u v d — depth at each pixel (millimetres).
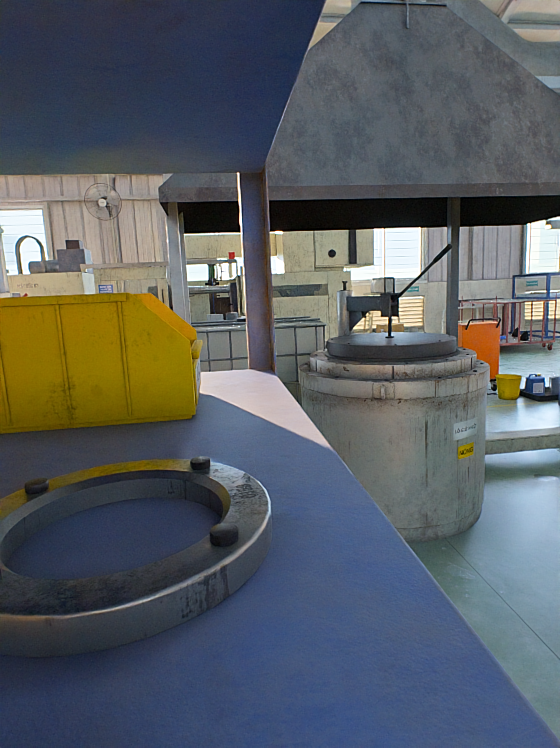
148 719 133
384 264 10331
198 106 449
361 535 228
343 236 7552
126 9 294
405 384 2326
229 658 154
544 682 1582
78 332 428
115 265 6667
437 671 145
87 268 6677
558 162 2292
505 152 2266
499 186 2234
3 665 156
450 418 2400
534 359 8157
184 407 452
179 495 278
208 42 336
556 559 2277
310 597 183
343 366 2512
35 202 9245
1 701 142
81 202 9388
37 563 216
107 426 445
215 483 261
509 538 2483
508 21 9296
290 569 202
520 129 2301
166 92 415
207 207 3068
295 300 7268
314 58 2236
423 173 2191
